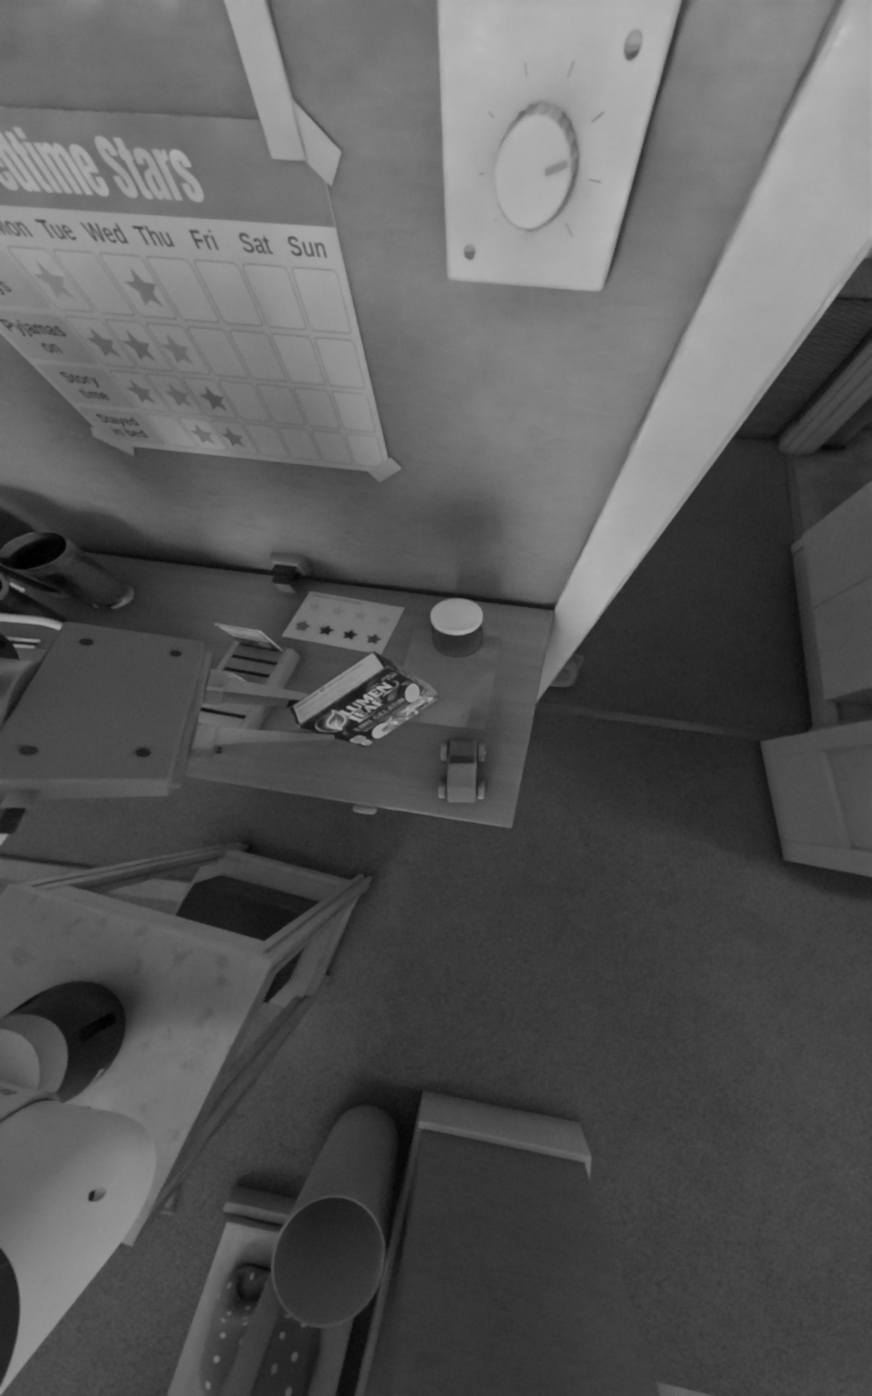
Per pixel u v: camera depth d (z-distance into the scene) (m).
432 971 1.015
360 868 1.116
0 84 0.188
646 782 1.217
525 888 1.095
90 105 0.190
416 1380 0.471
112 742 0.207
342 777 0.468
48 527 0.584
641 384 0.272
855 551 1.143
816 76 0.149
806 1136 0.887
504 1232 0.650
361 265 0.233
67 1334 0.770
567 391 0.284
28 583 0.535
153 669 0.243
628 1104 0.909
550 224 0.189
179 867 0.854
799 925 1.058
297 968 0.893
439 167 0.192
